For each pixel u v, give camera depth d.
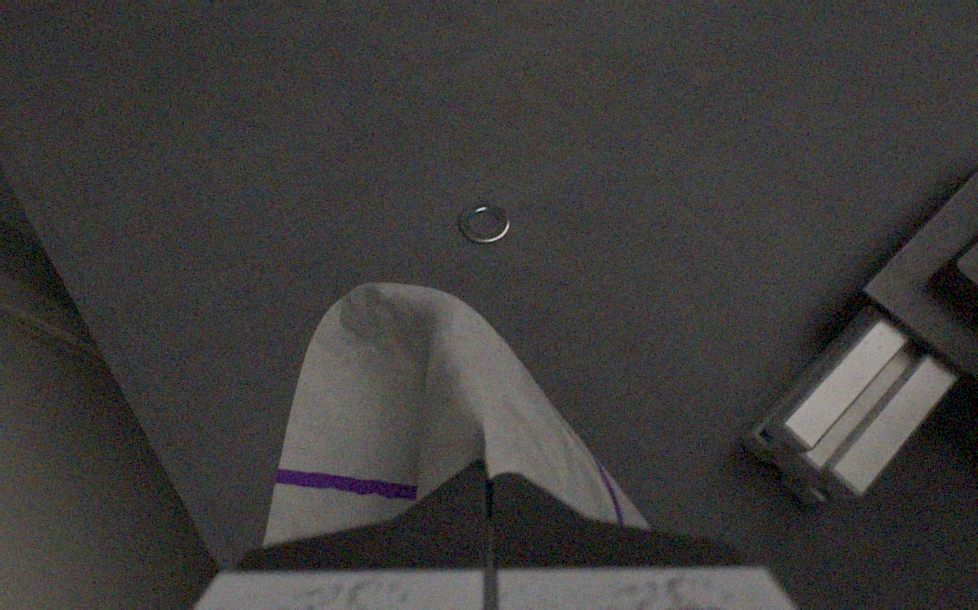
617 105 0.352
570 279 0.291
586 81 0.362
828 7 0.401
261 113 0.345
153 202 0.312
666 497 0.240
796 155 0.334
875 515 0.238
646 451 0.250
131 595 0.427
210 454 0.247
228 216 0.308
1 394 0.451
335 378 0.263
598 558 0.076
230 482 0.241
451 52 0.373
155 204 0.311
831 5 0.402
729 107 0.352
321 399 0.258
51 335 0.603
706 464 0.247
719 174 0.326
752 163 0.330
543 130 0.341
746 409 0.259
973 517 0.238
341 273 0.291
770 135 0.341
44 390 0.516
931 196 0.320
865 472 0.208
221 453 0.247
